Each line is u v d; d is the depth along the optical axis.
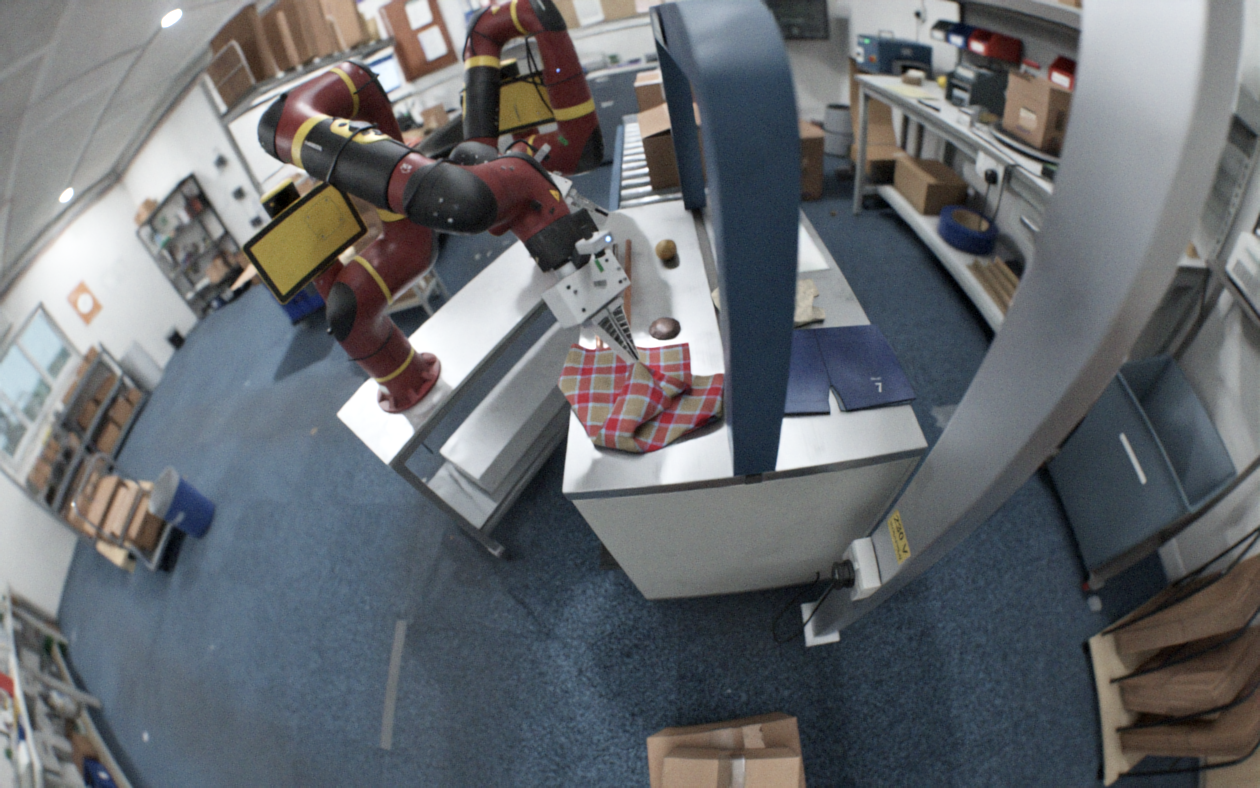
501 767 0.934
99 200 2.459
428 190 0.415
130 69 1.135
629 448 0.618
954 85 1.204
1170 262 0.102
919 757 0.718
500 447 1.311
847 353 0.655
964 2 1.153
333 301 0.730
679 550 0.808
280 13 1.278
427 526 1.543
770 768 0.518
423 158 0.419
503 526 1.488
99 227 2.576
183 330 4.470
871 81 1.559
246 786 0.788
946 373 1.490
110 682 0.988
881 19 2.014
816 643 1.025
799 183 0.263
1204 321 0.481
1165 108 0.056
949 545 0.425
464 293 1.281
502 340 1.091
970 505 0.330
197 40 1.734
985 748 0.652
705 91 0.226
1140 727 0.321
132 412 3.195
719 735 0.693
